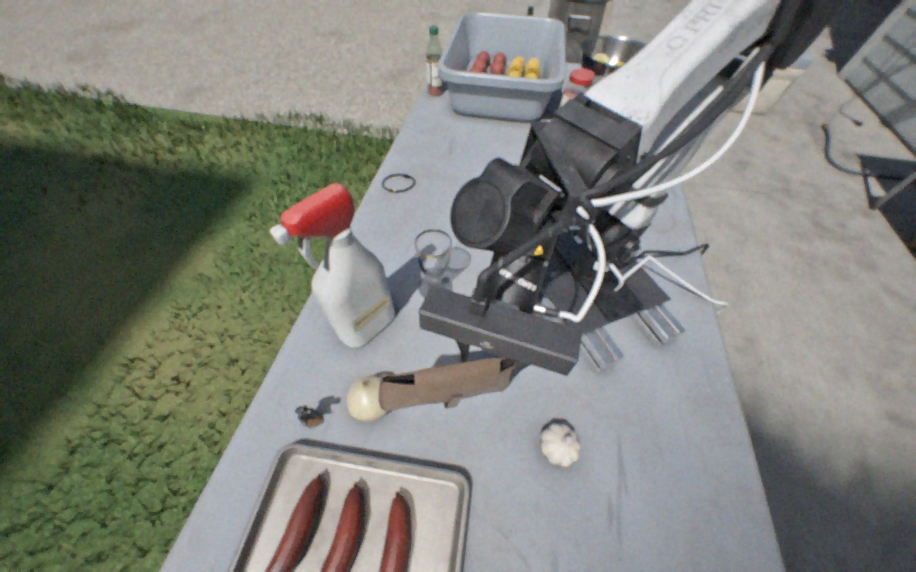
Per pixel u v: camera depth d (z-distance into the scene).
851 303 1.551
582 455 0.487
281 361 0.560
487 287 0.342
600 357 0.530
